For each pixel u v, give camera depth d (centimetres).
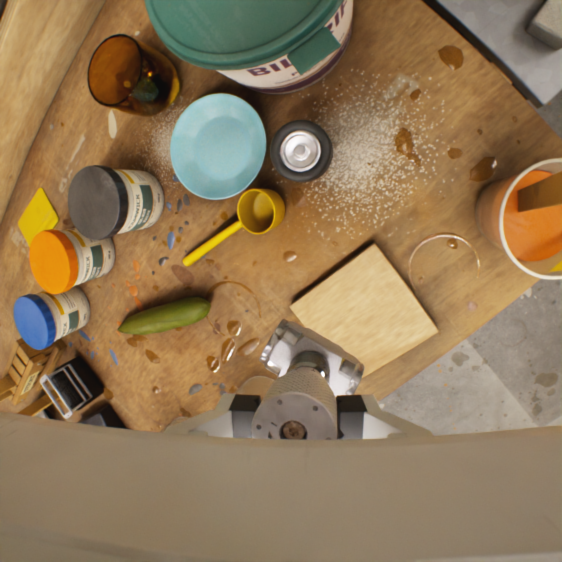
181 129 36.2
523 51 33.0
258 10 20.5
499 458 6.3
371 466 6.5
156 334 47.1
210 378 46.3
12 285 55.1
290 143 31.4
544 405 117.0
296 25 20.1
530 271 22.5
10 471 5.9
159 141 39.2
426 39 28.2
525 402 119.1
